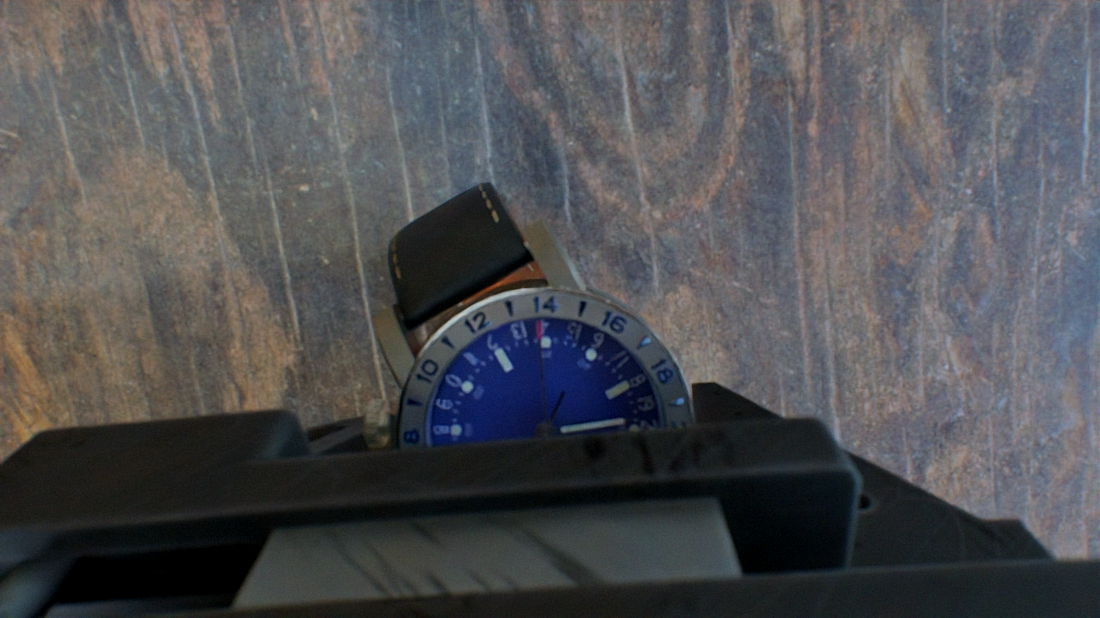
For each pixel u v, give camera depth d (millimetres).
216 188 133
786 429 55
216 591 60
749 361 141
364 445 87
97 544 57
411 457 58
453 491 53
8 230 134
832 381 142
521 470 55
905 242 137
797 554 55
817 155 134
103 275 136
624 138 133
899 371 142
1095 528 148
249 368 139
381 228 135
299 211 134
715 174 134
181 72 129
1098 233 138
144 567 62
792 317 139
